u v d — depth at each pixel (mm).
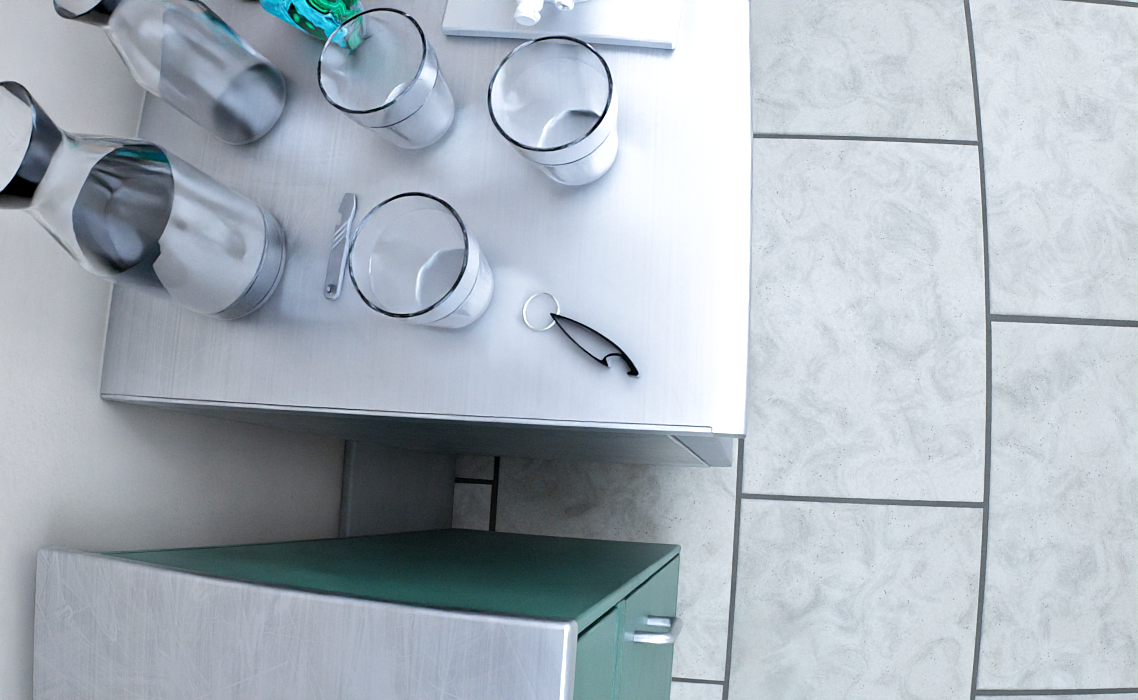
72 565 569
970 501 1342
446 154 637
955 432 1361
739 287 576
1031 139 1394
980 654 1300
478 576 757
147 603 551
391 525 1261
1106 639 1251
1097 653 1251
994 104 1417
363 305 634
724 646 1397
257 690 525
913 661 1324
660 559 1083
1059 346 1340
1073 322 1340
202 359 659
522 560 948
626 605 776
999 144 1407
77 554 571
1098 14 1391
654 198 598
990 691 1288
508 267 614
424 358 618
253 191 670
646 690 993
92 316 669
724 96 597
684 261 587
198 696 533
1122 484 1282
